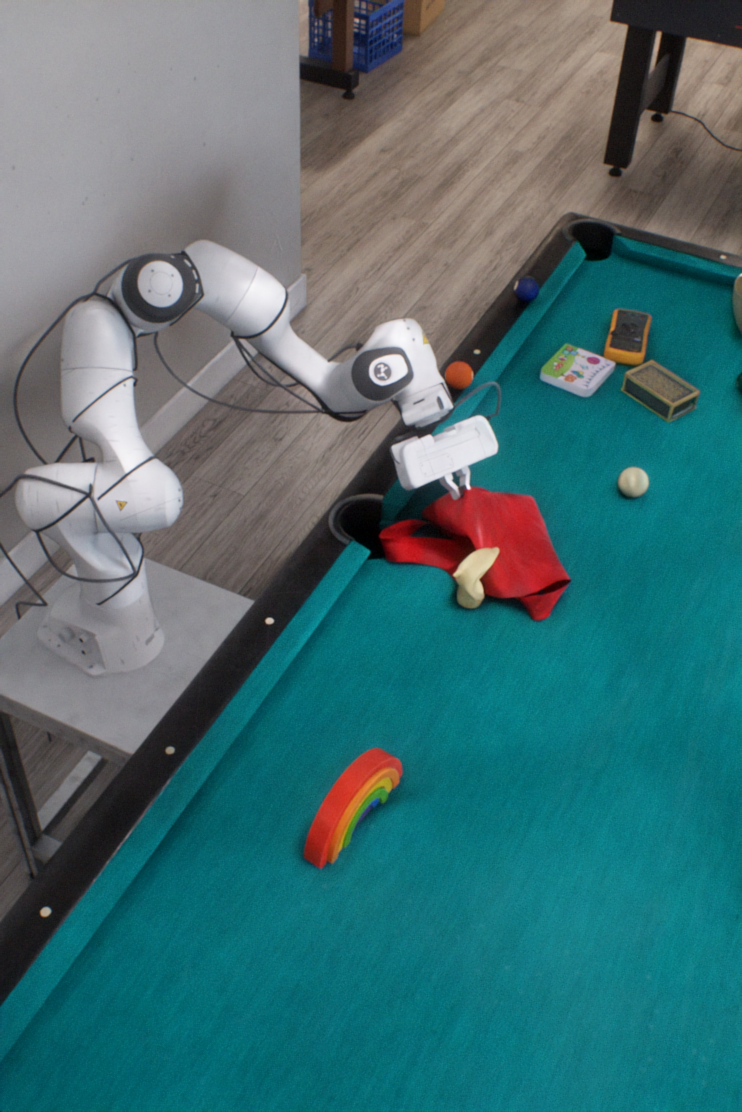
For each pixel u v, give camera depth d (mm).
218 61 3087
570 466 2290
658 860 1669
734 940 1584
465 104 5273
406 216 4520
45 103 2538
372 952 1554
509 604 2018
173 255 1803
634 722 1844
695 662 1938
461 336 3944
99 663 2025
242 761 1765
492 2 6204
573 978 1538
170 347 3350
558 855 1669
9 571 2974
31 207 2609
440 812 1713
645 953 1566
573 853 1672
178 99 2980
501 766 1775
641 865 1662
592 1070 1453
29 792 2266
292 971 1531
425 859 1656
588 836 1693
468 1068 1449
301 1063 1446
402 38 5803
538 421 2389
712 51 5824
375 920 1587
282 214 3698
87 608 1964
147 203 3009
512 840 1684
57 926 1521
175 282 1770
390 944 1563
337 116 5137
